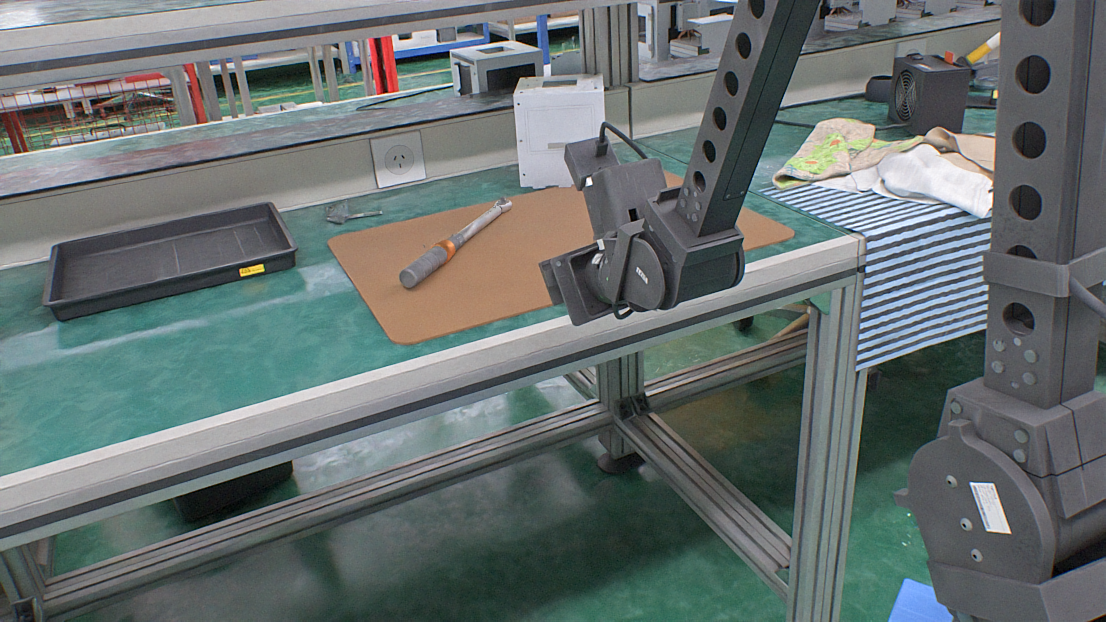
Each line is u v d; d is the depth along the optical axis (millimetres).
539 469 1983
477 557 1737
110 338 991
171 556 1555
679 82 1588
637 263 641
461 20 1154
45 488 760
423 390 895
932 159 1235
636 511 1831
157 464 798
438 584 1677
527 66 1667
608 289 675
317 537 1823
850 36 1822
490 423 2166
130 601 1690
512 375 938
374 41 2748
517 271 1077
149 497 805
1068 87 331
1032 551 369
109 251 1229
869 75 1789
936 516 417
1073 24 324
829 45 1749
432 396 902
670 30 2030
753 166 572
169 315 1036
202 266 1158
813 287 1097
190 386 879
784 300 1083
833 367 1175
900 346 1215
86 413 845
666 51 2043
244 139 1373
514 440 1809
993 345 391
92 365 934
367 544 1793
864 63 1770
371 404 874
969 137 1357
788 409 2135
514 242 1164
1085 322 372
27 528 764
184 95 3010
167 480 806
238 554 1587
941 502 412
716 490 1621
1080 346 375
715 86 542
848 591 1592
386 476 1727
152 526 1891
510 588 1655
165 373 907
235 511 1919
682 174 1389
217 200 1301
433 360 895
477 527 1818
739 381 2010
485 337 933
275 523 1625
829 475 1263
